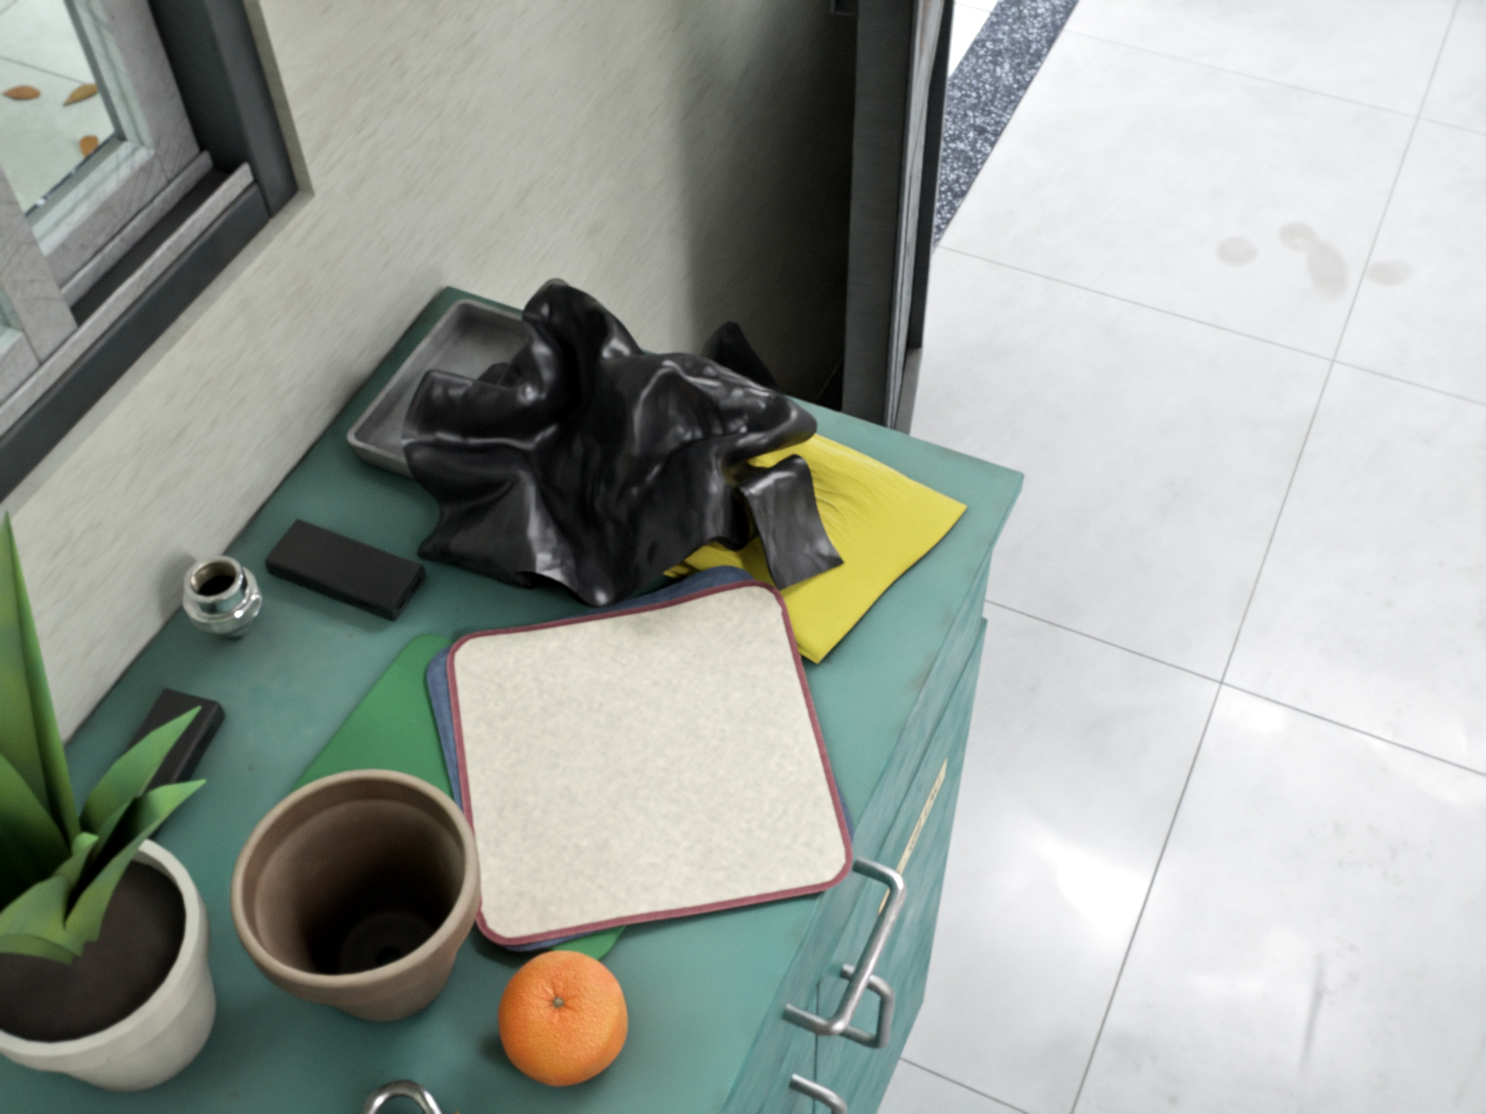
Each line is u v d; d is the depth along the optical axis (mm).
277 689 950
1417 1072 1713
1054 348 2362
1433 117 2664
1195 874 1855
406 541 1015
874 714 932
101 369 876
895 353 1437
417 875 838
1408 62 2753
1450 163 2594
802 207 1843
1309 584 2098
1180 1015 1755
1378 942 1801
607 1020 782
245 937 748
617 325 1011
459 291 1150
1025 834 1889
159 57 892
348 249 1036
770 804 894
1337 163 2599
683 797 893
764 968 840
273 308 983
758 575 983
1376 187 2562
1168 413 2282
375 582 978
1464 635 2046
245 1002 834
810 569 979
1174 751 1953
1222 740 1961
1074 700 1999
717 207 1602
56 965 759
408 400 1084
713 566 982
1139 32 2818
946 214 2536
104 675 950
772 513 969
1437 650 2033
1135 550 2137
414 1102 802
